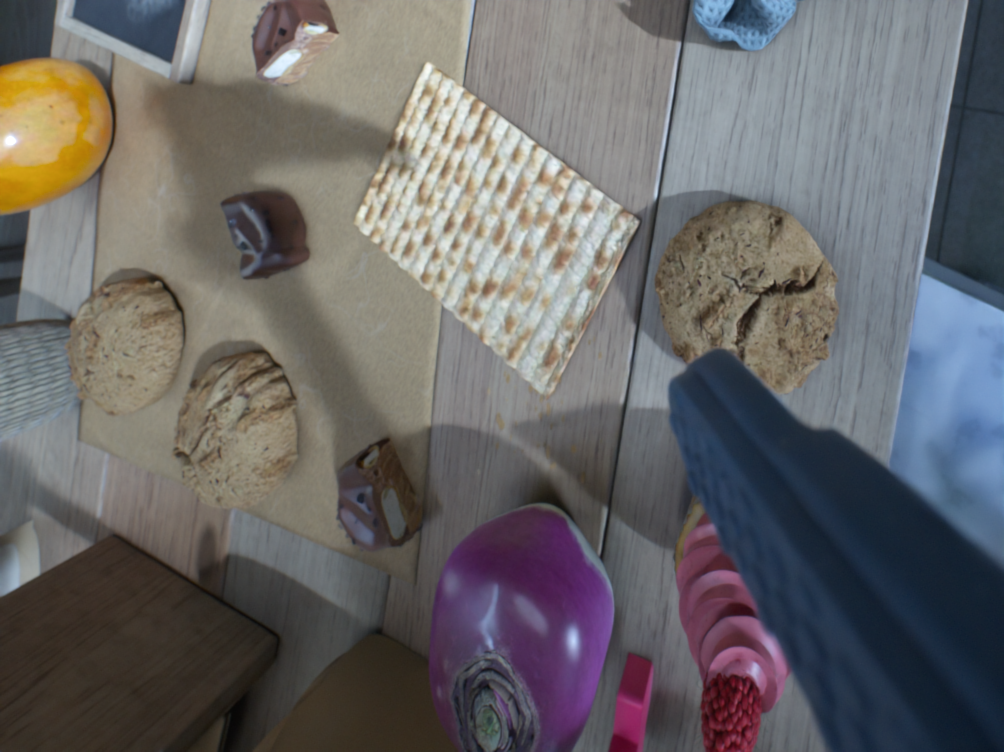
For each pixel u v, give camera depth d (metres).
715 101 0.193
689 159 0.196
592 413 0.205
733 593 0.134
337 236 0.241
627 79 0.203
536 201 0.209
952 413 0.296
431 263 0.222
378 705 0.203
